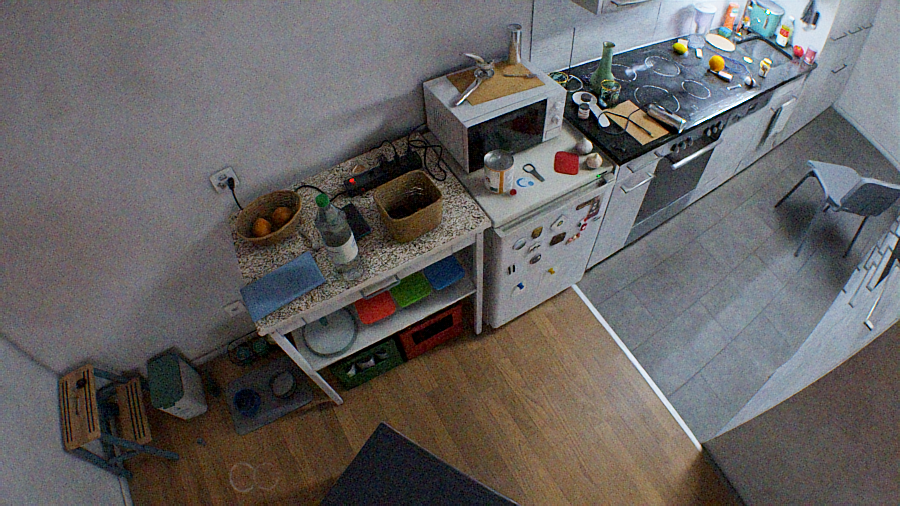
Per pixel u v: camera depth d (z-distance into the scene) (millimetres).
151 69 1014
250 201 1561
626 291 2207
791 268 2201
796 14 2026
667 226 2444
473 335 2116
